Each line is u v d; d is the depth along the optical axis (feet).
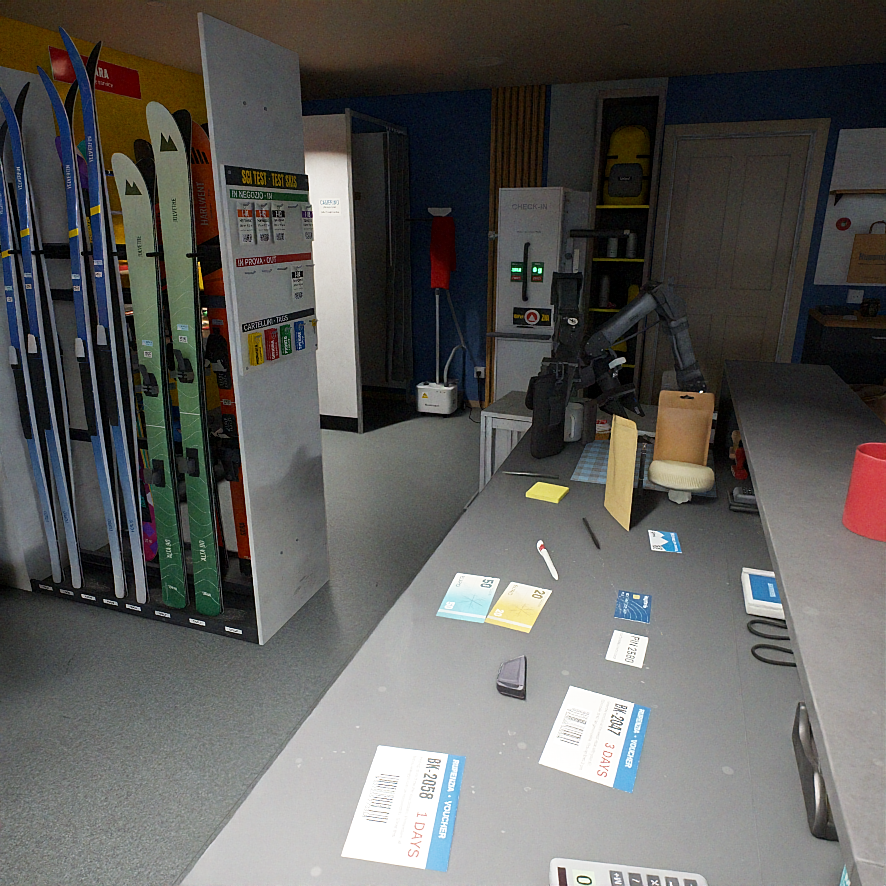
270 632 8.081
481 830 2.261
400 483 12.896
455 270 17.238
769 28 10.794
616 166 14.436
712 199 15.178
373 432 15.999
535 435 5.651
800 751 2.488
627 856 2.168
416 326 18.050
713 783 2.449
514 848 2.196
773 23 10.520
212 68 6.115
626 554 4.127
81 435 8.855
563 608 3.554
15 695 7.147
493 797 2.390
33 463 8.663
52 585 8.936
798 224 14.641
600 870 2.059
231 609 8.533
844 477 3.201
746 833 2.249
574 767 2.519
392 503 11.985
